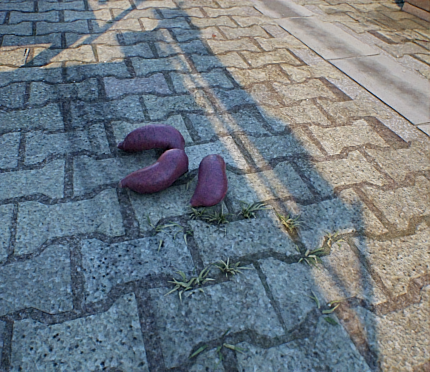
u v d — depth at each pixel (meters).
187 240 0.740
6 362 0.543
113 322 0.600
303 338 0.605
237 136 1.026
